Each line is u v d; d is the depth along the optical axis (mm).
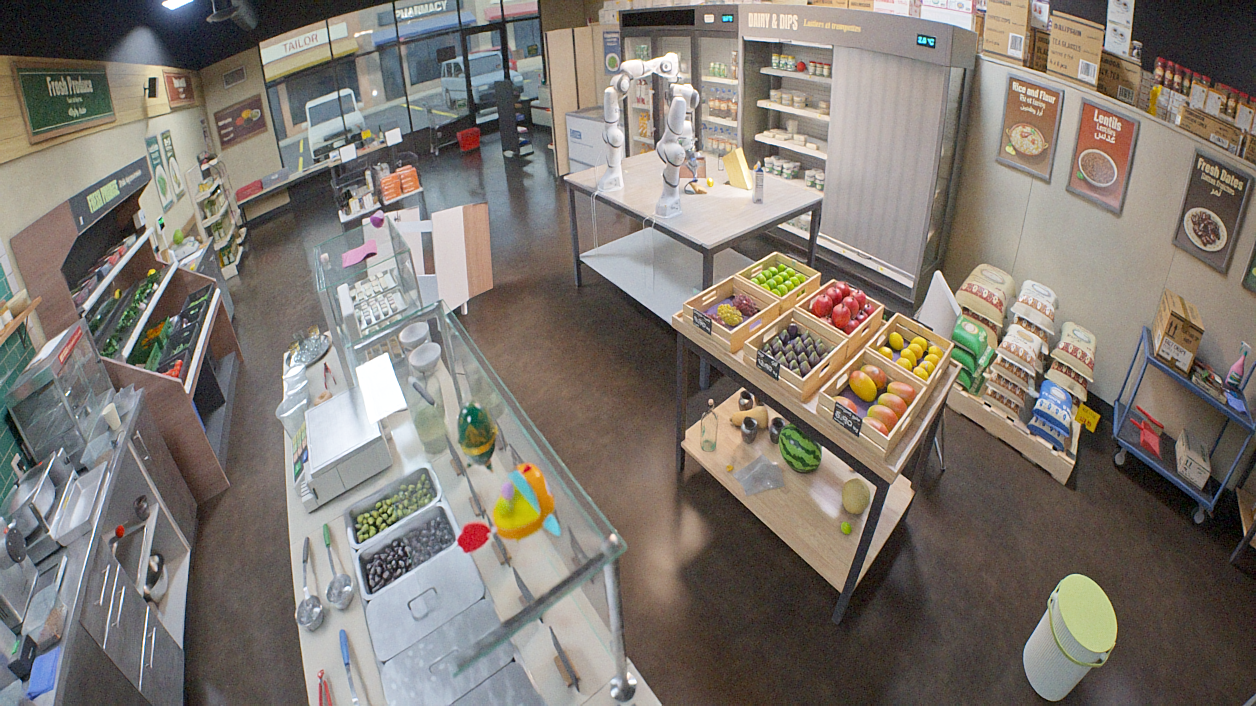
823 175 3760
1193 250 1618
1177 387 1880
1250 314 1307
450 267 3890
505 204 6548
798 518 2104
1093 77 2037
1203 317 1630
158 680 1349
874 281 3345
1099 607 1256
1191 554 1491
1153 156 1743
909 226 2991
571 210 4101
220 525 2446
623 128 5567
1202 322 1642
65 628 866
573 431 2994
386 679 953
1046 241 2627
